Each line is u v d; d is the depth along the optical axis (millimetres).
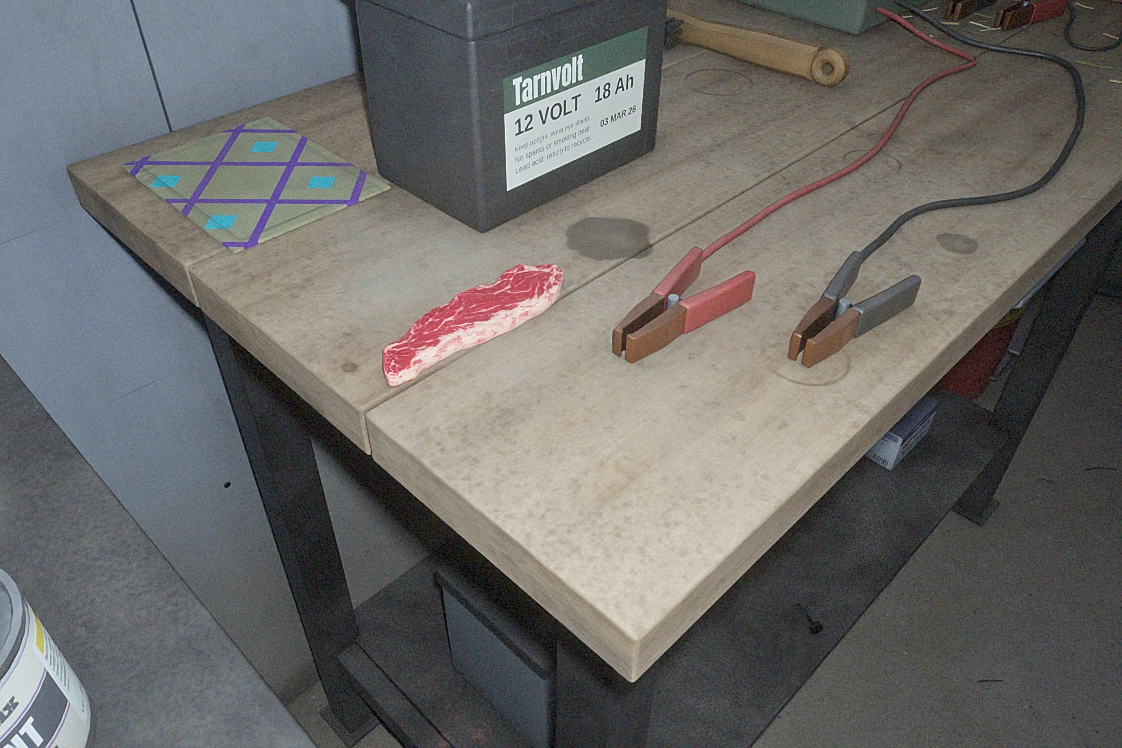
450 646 1045
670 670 1079
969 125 756
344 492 1115
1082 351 1894
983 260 591
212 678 349
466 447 450
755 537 419
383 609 1142
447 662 1084
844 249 600
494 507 419
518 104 571
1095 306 2023
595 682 538
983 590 1414
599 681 533
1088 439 1685
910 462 1356
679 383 491
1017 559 1463
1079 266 1204
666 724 1025
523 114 578
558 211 635
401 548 1265
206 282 562
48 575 386
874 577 1189
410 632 1116
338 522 1134
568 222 623
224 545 1005
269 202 634
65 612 372
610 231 613
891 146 723
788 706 1257
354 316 535
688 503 423
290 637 1175
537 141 601
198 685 347
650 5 620
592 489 429
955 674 1299
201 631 366
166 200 636
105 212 658
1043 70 855
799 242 606
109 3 654
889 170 690
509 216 617
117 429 831
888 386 491
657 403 478
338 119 750
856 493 1306
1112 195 689
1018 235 617
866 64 861
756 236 612
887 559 1213
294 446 868
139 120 710
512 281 548
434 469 439
